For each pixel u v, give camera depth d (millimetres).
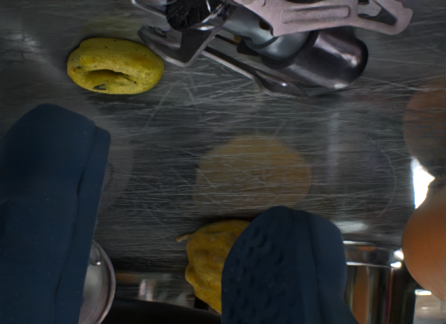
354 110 355
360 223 519
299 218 148
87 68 309
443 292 404
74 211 116
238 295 148
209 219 532
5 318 94
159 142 406
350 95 340
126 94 354
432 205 409
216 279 496
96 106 369
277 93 262
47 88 353
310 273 137
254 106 358
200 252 505
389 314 549
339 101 347
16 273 102
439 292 406
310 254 141
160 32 237
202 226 527
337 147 397
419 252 403
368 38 293
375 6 269
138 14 288
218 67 324
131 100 360
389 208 485
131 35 303
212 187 469
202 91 346
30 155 124
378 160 410
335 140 389
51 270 105
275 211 154
